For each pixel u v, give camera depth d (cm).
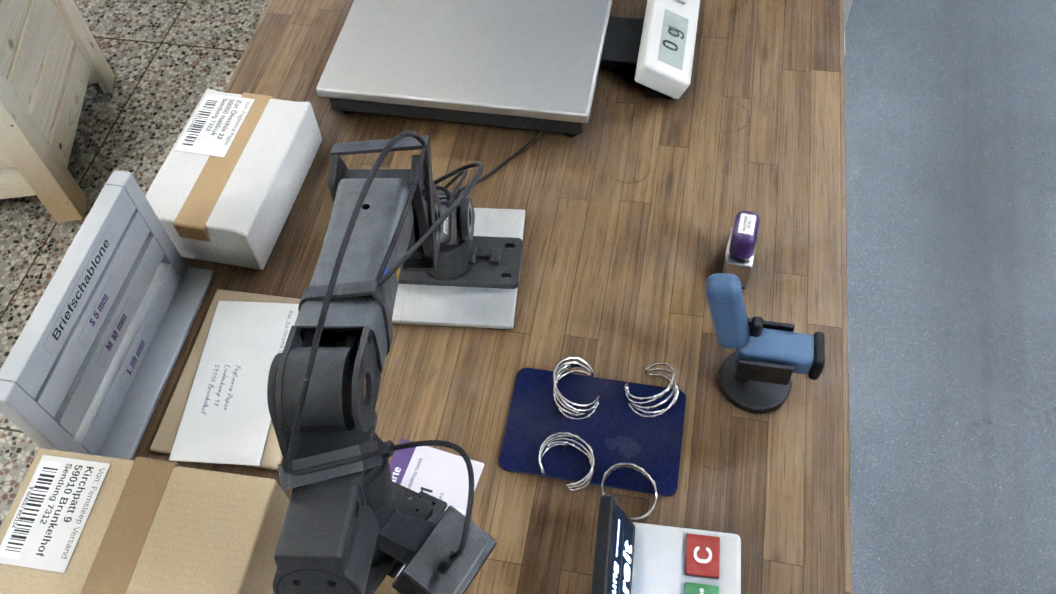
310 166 134.4
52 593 87.0
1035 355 204.3
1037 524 183.3
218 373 114.5
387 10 143.4
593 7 141.0
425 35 139.6
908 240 223.8
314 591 60.9
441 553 68.0
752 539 100.0
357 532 62.2
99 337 107.3
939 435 195.0
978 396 199.6
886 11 270.2
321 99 142.4
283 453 64.3
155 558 88.3
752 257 114.9
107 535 89.9
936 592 177.1
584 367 110.5
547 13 140.8
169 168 125.2
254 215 119.7
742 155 131.0
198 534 89.4
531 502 103.8
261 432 109.5
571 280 120.6
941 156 238.0
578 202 127.9
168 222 120.3
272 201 123.3
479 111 131.8
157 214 120.7
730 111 135.9
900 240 223.9
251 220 119.2
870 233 225.6
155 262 116.5
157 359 116.5
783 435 106.6
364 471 63.9
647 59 132.9
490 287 119.3
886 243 223.7
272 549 93.5
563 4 141.8
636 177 129.8
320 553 58.6
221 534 89.3
